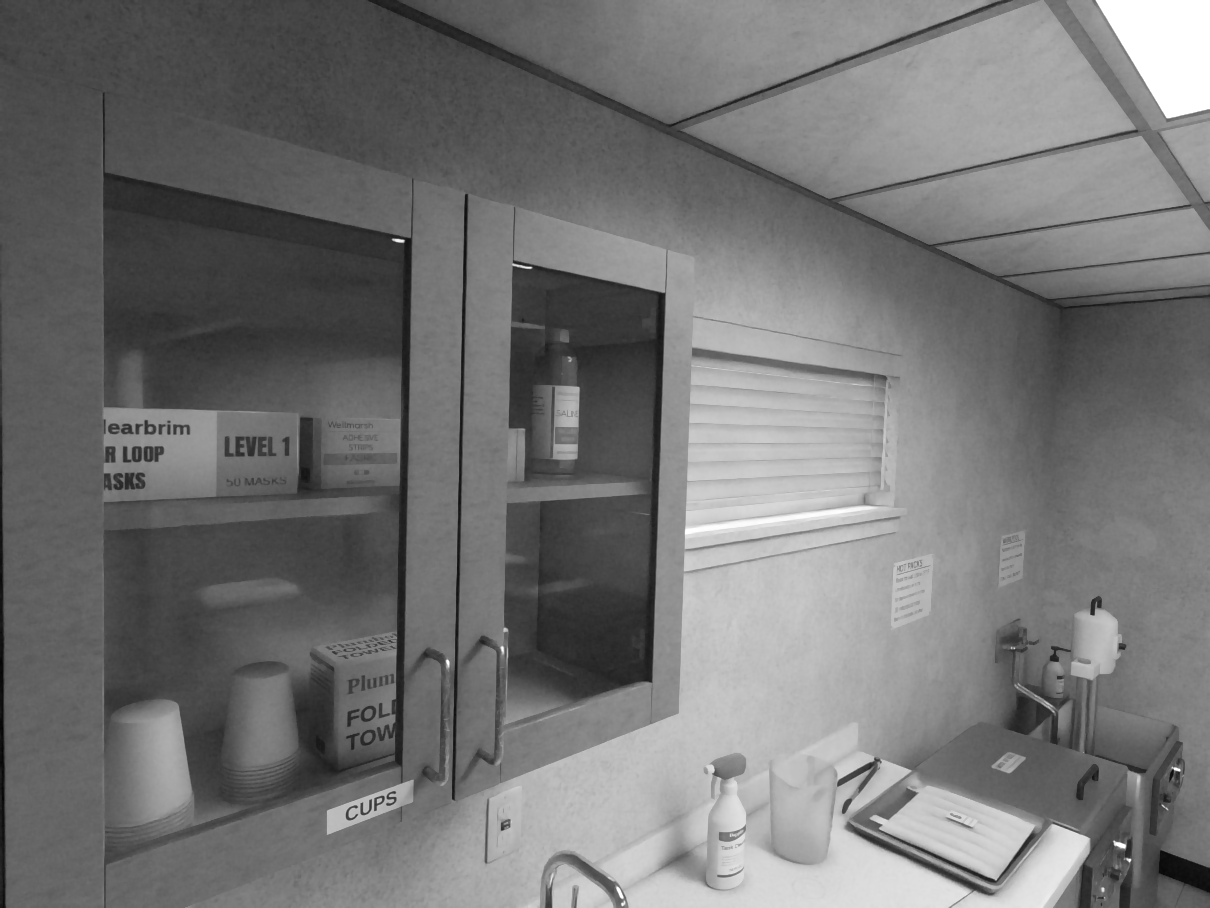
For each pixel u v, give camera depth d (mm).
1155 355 3026
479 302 766
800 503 2021
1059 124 1343
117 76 807
